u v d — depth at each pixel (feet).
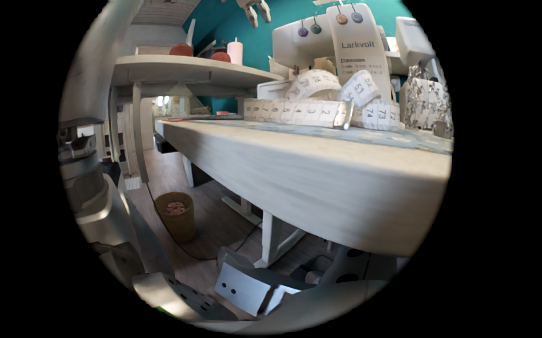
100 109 0.234
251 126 0.266
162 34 5.547
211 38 5.533
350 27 0.705
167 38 5.835
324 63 1.814
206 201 4.386
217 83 2.390
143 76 1.322
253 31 3.657
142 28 4.553
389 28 1.184
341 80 0.883
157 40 5.465
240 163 0.179
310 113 0.290
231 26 4.399
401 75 1.336
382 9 1.084
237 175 0.187
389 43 1.281
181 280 1.401
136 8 0.248
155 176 5.771
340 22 0.724
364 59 0.709
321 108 0.279
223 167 0.211
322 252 2.193
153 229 2.589
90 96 0.164
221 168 0.216
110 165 1.359
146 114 10.060
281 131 0.234
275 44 1.327
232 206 4.066
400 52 0.635
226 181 0.211
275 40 1.317
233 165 0.191
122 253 0.196
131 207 0.598
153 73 1.317
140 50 7.471
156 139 0.691
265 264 1.999
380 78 0.654
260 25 3.429
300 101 0.325
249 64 3.945
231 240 2.782
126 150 5.116
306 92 0.326
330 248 0.364
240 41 4.122
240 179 0.183
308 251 2.315
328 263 1.839
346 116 0.229
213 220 3.472
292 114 0.321
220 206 4.176
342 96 0.311
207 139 0.241
